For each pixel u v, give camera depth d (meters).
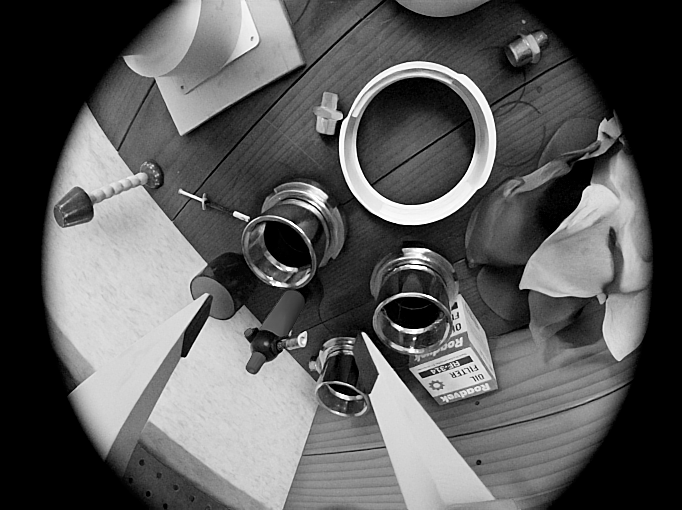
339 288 0.420
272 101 0.305
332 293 0.428
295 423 0.479
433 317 0.323
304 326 0.481
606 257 0.175
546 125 0.252
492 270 0.343
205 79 0.291
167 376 0.081
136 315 0.340
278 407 0.465
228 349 0.435
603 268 0.179
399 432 0.088
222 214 0.401
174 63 0.222
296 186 0.309
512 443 0.269
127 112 0.350
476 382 0.318
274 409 0.457
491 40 0.228
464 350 0.297
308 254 0.348
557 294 0.216
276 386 0.481
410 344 0.312
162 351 0.076
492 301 0.365
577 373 0.276
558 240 0.193
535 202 0.244
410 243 0.325
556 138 0.252
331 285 0.420
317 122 0.282
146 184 0.386
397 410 0.093
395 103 0.278
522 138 0.264
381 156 0.309
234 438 0.379
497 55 0.233
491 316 0.381
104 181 0.363
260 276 0.300
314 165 0.333
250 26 0.253
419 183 0.314
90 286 0.303
